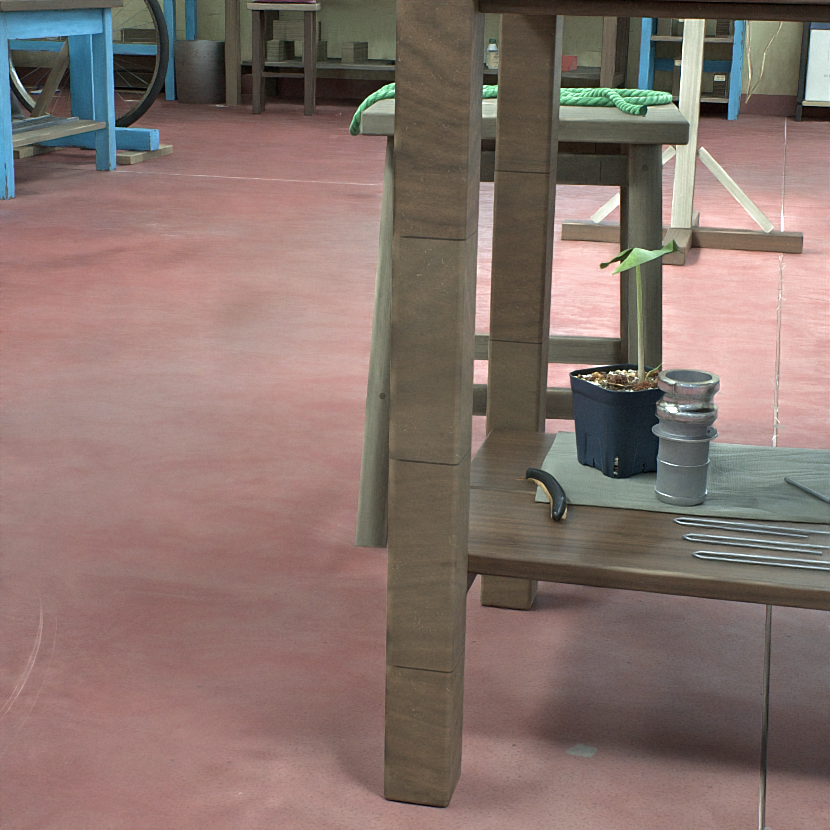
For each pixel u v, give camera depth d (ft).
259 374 8.403
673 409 4.358
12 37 14.328
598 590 5.544
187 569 5.654
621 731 4.510
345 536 6.019
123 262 11.505
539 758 4.344
